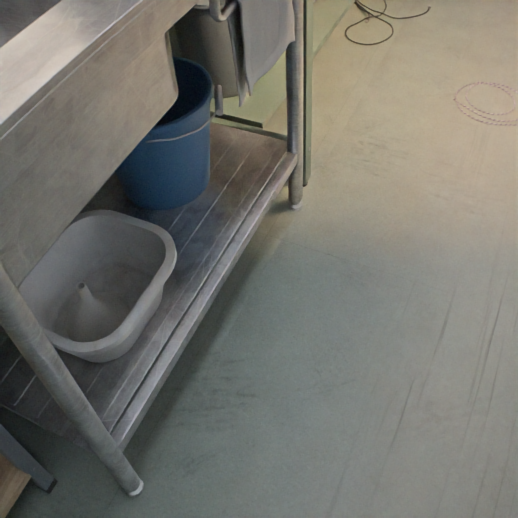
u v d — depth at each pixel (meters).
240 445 1.173
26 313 0.636
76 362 1.076
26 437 1.197
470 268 1.425
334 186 1.625
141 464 1.154
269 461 1.149
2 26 1.001
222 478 1.130
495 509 1.058
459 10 2.238
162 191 1.258
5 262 0.668
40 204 0.697
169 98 0.902
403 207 1.564
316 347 1.309
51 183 0.705
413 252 1.466
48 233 0.729
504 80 1.922
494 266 1.426
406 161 1.678
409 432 1.171
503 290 1.379
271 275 1.441
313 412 1.211
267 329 1.345
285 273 1.443
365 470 1.126
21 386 1.048
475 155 1.684
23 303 0.628
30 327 0.649
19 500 1.110
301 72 1.247
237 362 1.294
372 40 2.103
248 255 1.484
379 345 1.304
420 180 1.627
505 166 1.651
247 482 1.123
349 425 1.188
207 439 1.184
